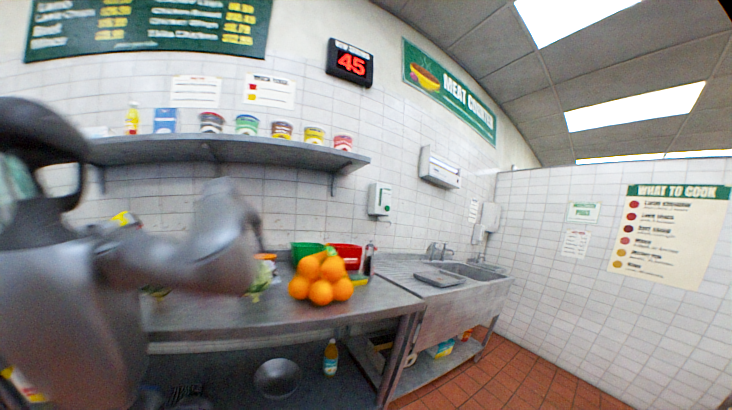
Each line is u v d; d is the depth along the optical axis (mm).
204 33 499
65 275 111
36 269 90
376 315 502
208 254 123
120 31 336
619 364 580
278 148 666
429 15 679
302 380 910
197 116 660
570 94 769
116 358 165
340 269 489
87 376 137
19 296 80
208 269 125
